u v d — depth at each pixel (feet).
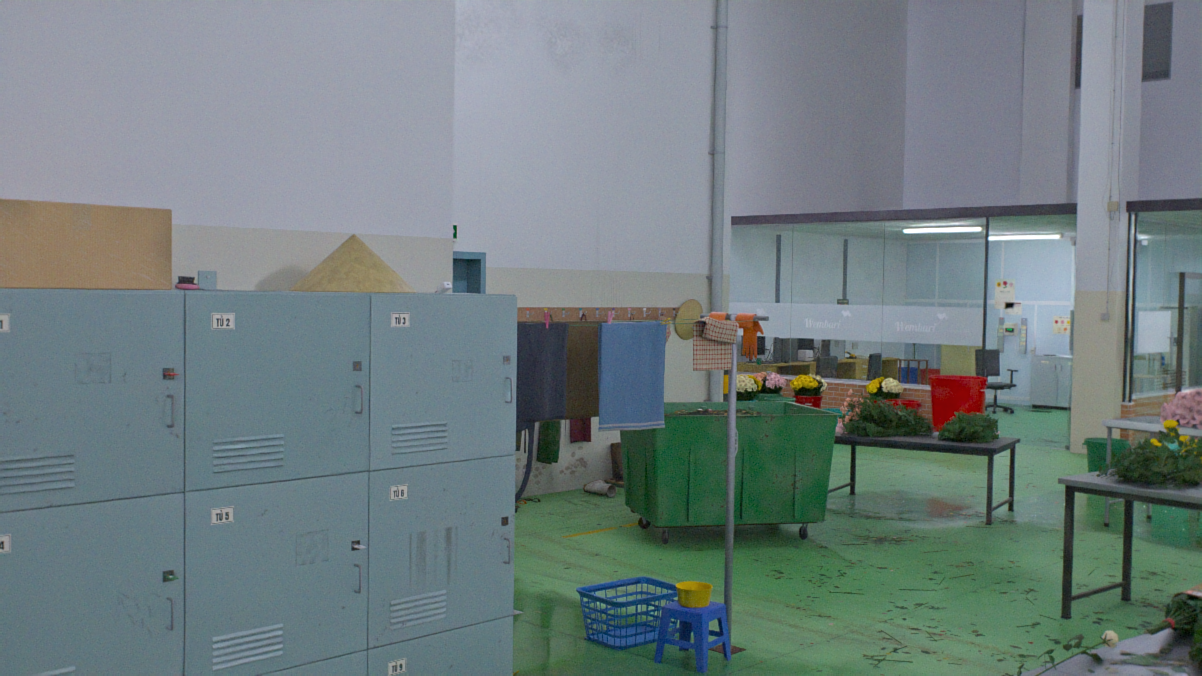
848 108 68.786
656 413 18.194
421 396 12.788
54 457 10.124
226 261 12.752
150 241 10.811
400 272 14.332
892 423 34.576
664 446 28.327
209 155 12.571
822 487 29.378
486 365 13.402
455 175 33.219
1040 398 65.976
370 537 12.399
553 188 35.819
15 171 11.223
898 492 37.299
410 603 12.788
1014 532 31.265
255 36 12.888
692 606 19.700
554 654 20.208
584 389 18.671
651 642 20.928
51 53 11.410
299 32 13.259
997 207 49.880
